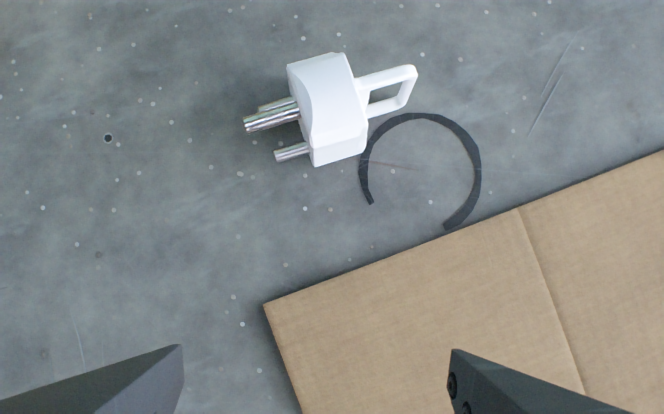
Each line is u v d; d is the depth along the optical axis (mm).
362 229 368
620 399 355
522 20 381
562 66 379
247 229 367
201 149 372
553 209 365
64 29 379
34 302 362
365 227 368
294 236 367
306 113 311
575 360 357
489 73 378
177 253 366
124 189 369
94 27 379
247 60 377
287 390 359
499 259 362
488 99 376
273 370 360
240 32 379
